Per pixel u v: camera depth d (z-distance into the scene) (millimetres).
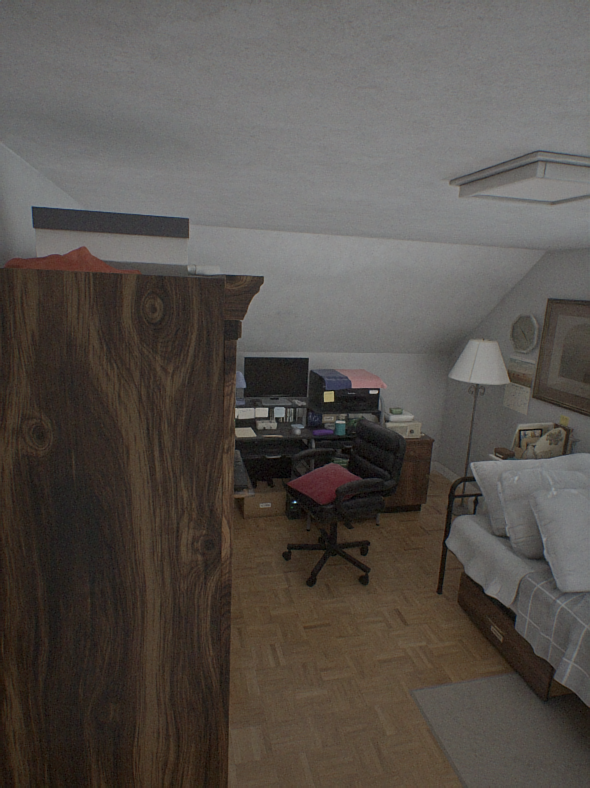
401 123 948
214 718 879
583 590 2100
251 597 2905
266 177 1503
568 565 2125
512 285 3910
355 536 3666
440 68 703
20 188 1388
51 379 685
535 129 946
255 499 3840
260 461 4086
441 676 2380
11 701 781
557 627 2048
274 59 700
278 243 3191
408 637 2635
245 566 3216
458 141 1045
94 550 756
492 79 732
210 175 1512
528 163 1142
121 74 778
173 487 762
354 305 3907
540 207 1799
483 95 793
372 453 3177
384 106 862
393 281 3688
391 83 763
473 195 1376
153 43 669
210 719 878
